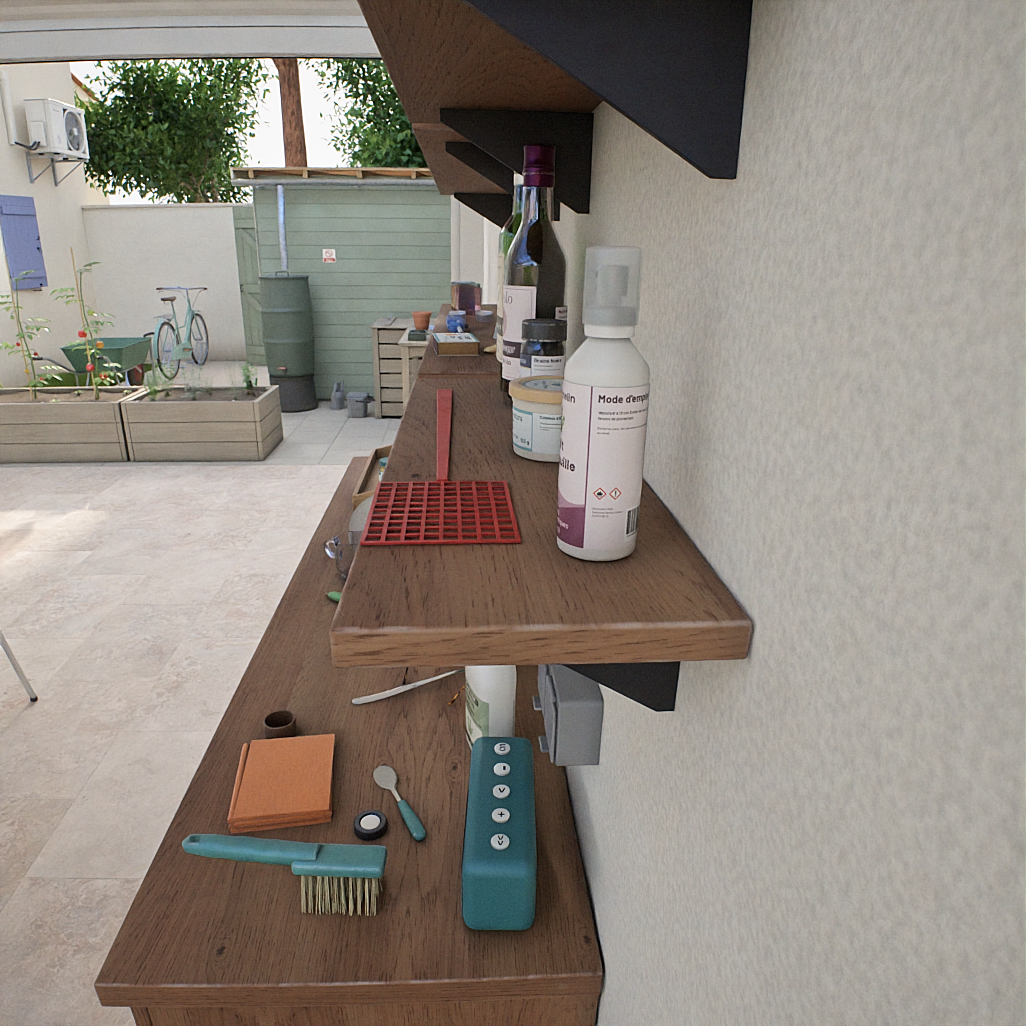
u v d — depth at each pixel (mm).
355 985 663
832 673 261
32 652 2735
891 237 221
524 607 339
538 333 636
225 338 9556
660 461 495
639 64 326
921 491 209
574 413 365
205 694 2517
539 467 553
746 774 343
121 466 5067
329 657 1204
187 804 875
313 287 6814
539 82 590
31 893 1697
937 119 195
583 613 335
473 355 1100
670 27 321
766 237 315
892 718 223
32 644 2791
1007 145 169
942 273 196
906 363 215
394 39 467
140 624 2966
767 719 319
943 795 197
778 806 306
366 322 6968
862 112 234
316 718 1047
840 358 254
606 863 688
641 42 322
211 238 9081
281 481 4785
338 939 706
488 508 459
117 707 2427
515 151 729
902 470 218
